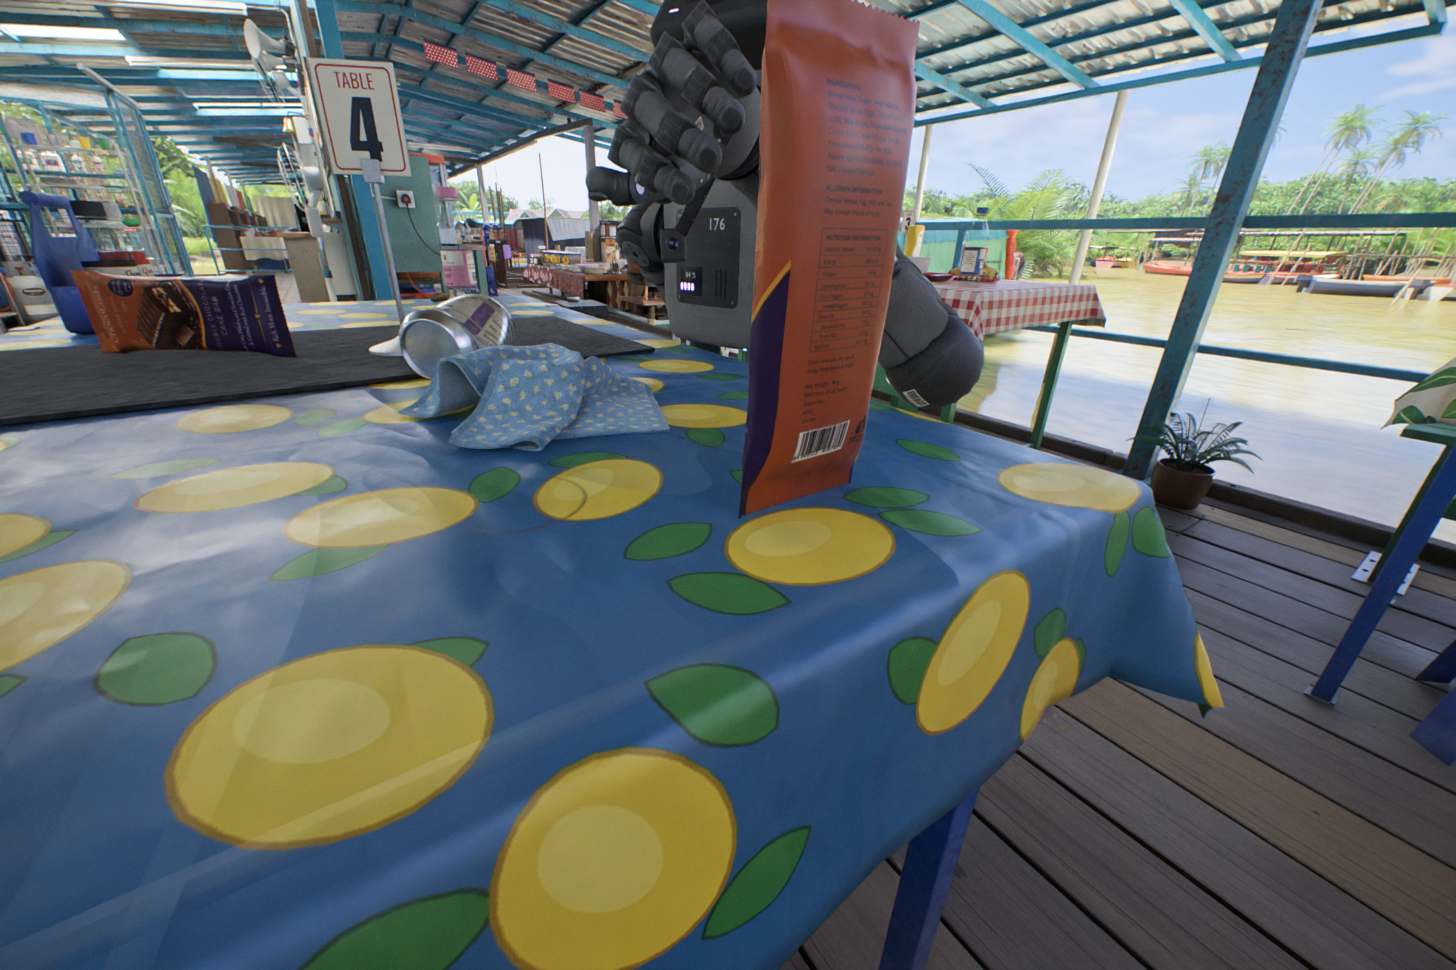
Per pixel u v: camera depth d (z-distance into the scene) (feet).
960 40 16.025
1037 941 2.441
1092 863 2.752
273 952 0.334
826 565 0.727
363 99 1.649
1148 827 2.932
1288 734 3.519
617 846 0.464
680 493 0.923
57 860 0.370
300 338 2.142
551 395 1.246
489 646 0.569
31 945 0.325
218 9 15.846
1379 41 12.381
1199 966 2.364
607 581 0.682
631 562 0.723
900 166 0.712
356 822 0.396
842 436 0.854
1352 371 5.753
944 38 16.054
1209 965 2.368
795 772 0.575
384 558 0.720
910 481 0.990
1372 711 3.702
